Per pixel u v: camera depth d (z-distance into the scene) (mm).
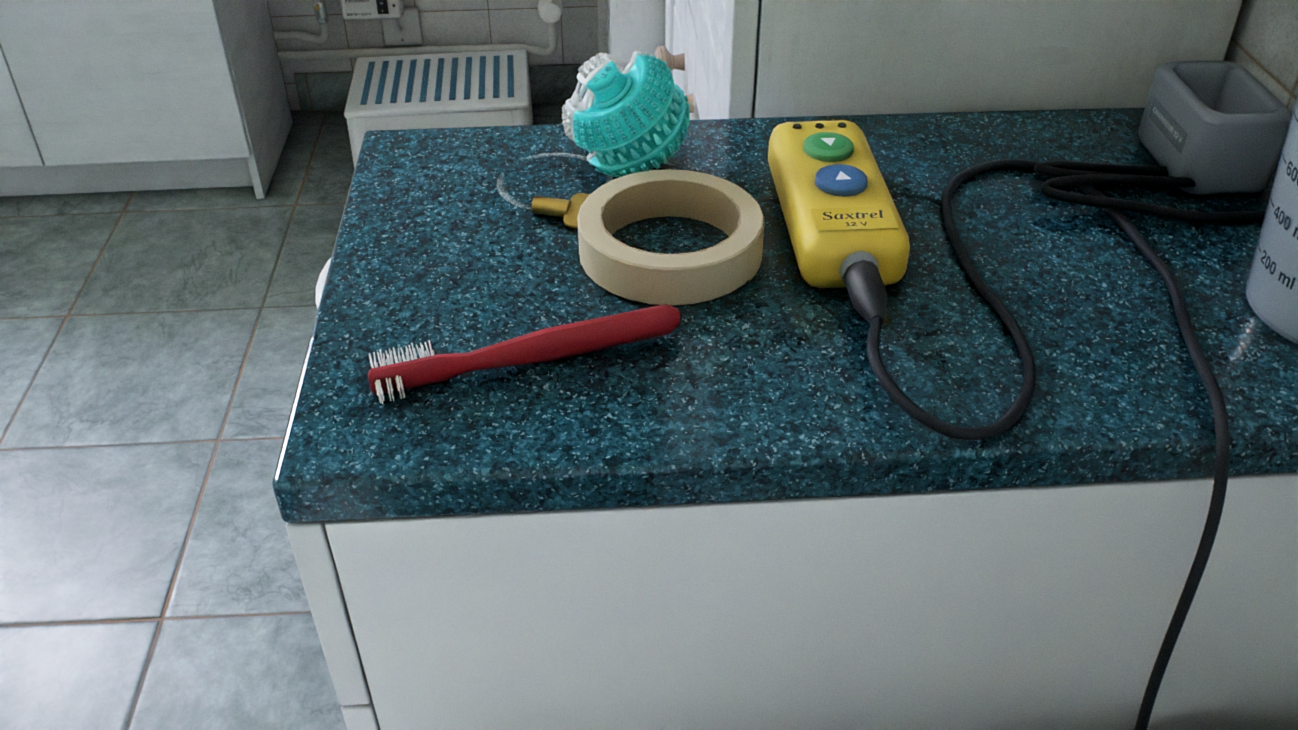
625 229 683
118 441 1705
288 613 1461
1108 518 573
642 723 660
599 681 631
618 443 541
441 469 527
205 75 2048
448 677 620
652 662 623
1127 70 831
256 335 1903
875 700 661
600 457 534
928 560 584
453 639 599
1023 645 636
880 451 537
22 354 1866
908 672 645
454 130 778
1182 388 571
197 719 1338
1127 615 626
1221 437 537
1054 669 653
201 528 1571
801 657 629
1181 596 565
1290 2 763
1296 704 697
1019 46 814
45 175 2228
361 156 752
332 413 557
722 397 566
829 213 629
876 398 565
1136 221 690
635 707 649
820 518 558
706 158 748
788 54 807
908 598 602
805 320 614
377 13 2312
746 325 611
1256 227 686
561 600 585
